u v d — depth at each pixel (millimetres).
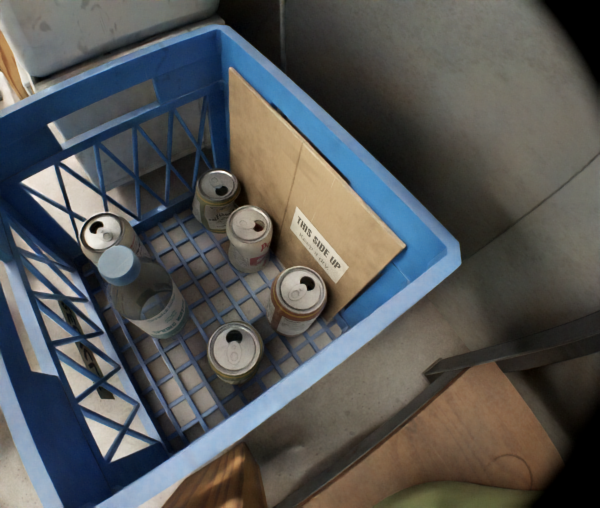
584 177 230
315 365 184
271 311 396
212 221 491
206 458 161
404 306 201
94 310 442
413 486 293
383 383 441
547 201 270
